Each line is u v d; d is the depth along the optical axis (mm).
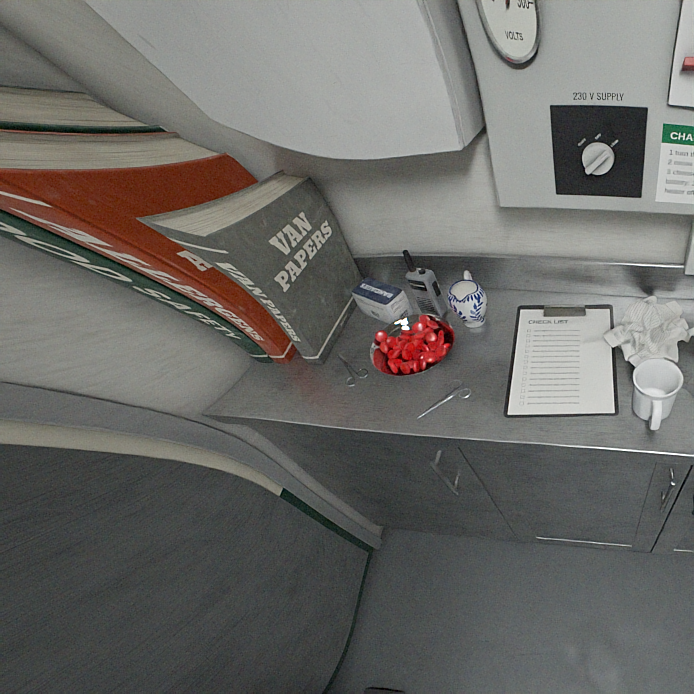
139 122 719
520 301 938
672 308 874
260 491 890
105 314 697
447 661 1265
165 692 855
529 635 1326
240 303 701
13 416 656
